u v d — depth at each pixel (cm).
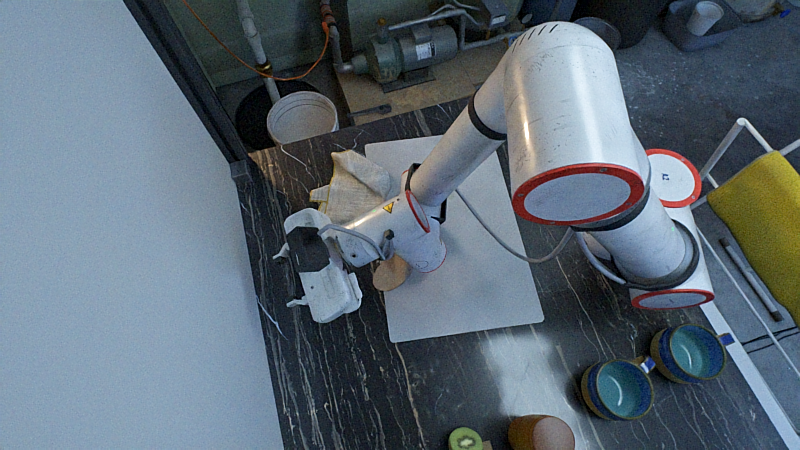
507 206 92.3
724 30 231.8
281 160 99.0
